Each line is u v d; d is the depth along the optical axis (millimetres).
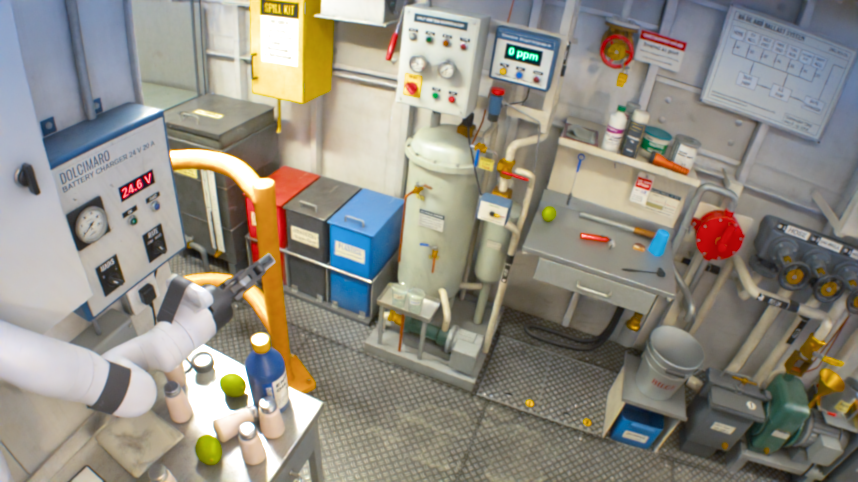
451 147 1973
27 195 456
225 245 2623
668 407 1965
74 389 480
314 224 2391
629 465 2038
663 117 1964
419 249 2260
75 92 715
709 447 2035
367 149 2654
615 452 2094
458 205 2112
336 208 2445
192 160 1779
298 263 2585
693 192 2109
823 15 1500
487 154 2112
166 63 2752
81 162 665
